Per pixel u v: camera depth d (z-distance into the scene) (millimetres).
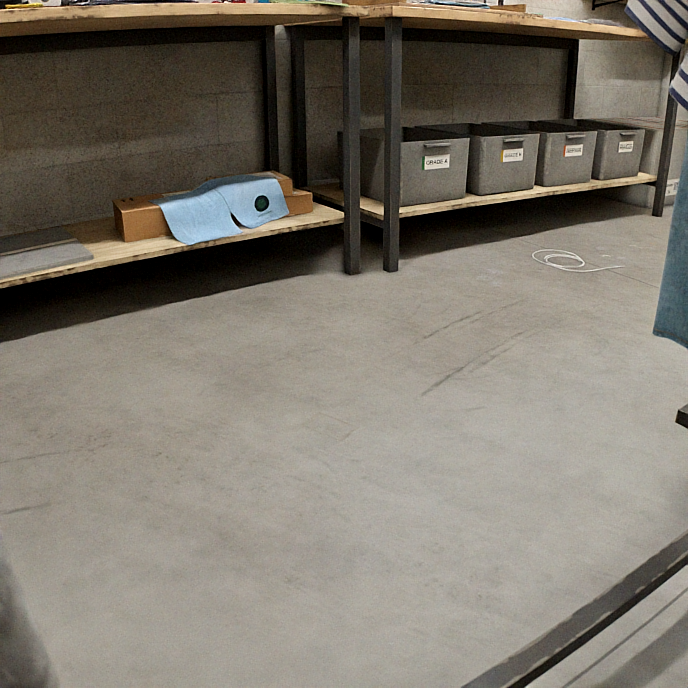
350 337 1794
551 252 2523
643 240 2712
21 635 301
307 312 1961
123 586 951
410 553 1026
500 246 2590
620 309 1975
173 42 2206
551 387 1524
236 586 960
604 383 1536
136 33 2124
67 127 2172
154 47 2231
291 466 1251
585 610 730
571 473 1211
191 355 1698
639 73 3743
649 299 2056
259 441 1330
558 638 694
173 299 2075
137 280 2253
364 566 1001
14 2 1791
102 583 955
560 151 2690
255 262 2411
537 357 1671
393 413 1428
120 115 2259
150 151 2372
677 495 1133
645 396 1474
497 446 1303
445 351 1709
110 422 1392
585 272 2302
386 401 1476
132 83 2238
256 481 1206
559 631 703
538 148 2689
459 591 946
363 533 1073
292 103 2614
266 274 2284
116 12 1515
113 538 1051
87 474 1216
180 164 2456
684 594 912
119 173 2338
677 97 773
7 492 1155
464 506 1133
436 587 956
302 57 2487
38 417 1407
